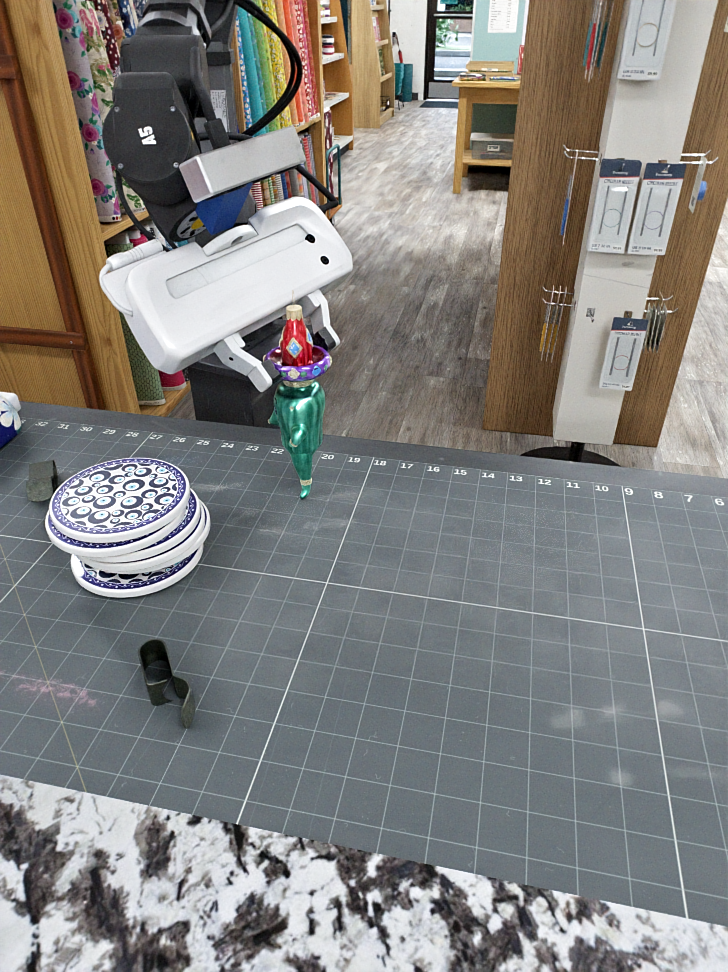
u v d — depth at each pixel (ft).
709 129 6.089
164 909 1.108
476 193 17.922
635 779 1.296
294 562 1.788
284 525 1.912
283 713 1.414
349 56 21.883
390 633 1.591
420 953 1.058
